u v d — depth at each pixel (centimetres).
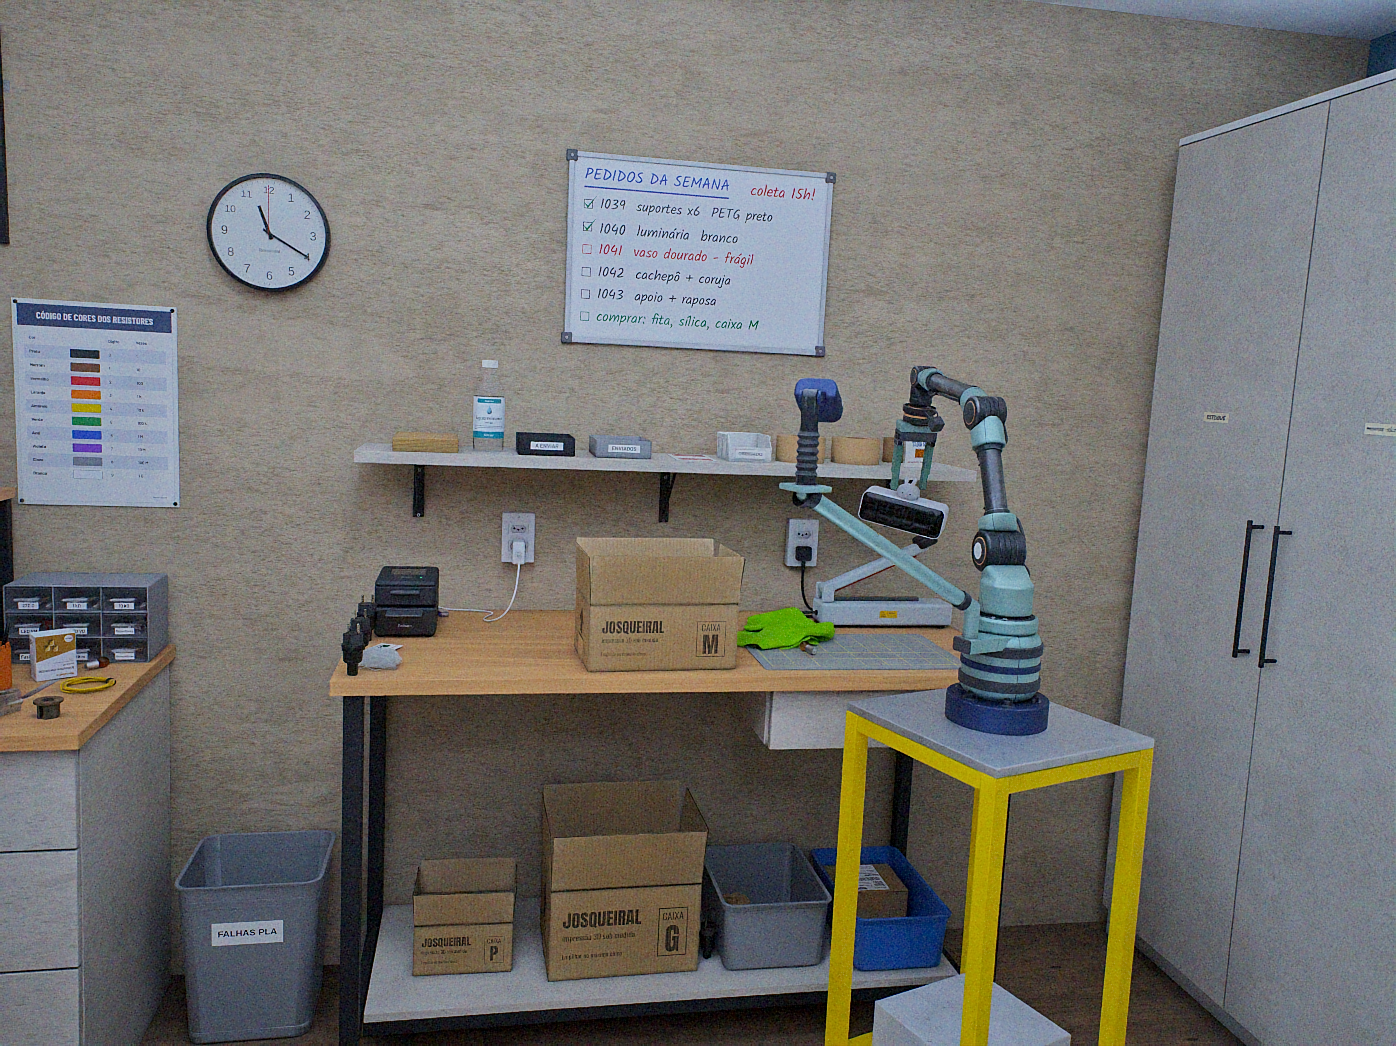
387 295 250.6
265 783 260.2
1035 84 273.8
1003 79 272.0
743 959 246.3
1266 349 244.4
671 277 261.8
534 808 273.9
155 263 240.5
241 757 258.3
